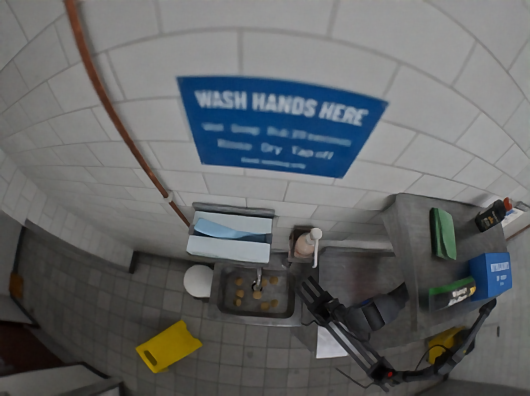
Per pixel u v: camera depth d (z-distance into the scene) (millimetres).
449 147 276
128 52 178
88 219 924
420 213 401
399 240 428
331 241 815
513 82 95
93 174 461
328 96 236
